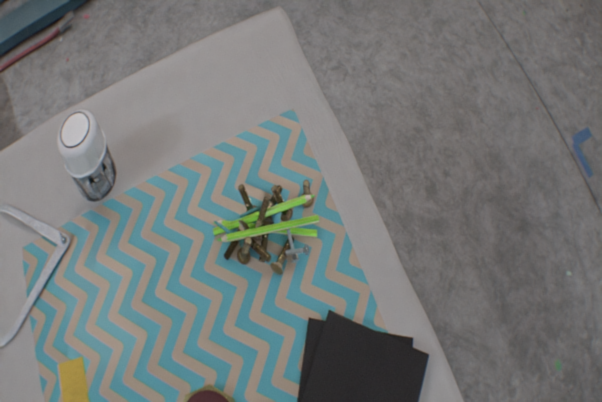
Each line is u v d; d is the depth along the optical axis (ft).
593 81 6.358
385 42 6.518
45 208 2.631
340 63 6.358
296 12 6.749
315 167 2.709
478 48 6.516
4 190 2.678
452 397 2.190
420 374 2.183
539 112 6.072
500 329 4.887
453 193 5.571
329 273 2.463
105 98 2.927
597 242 5.255
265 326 2.358
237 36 3.098
